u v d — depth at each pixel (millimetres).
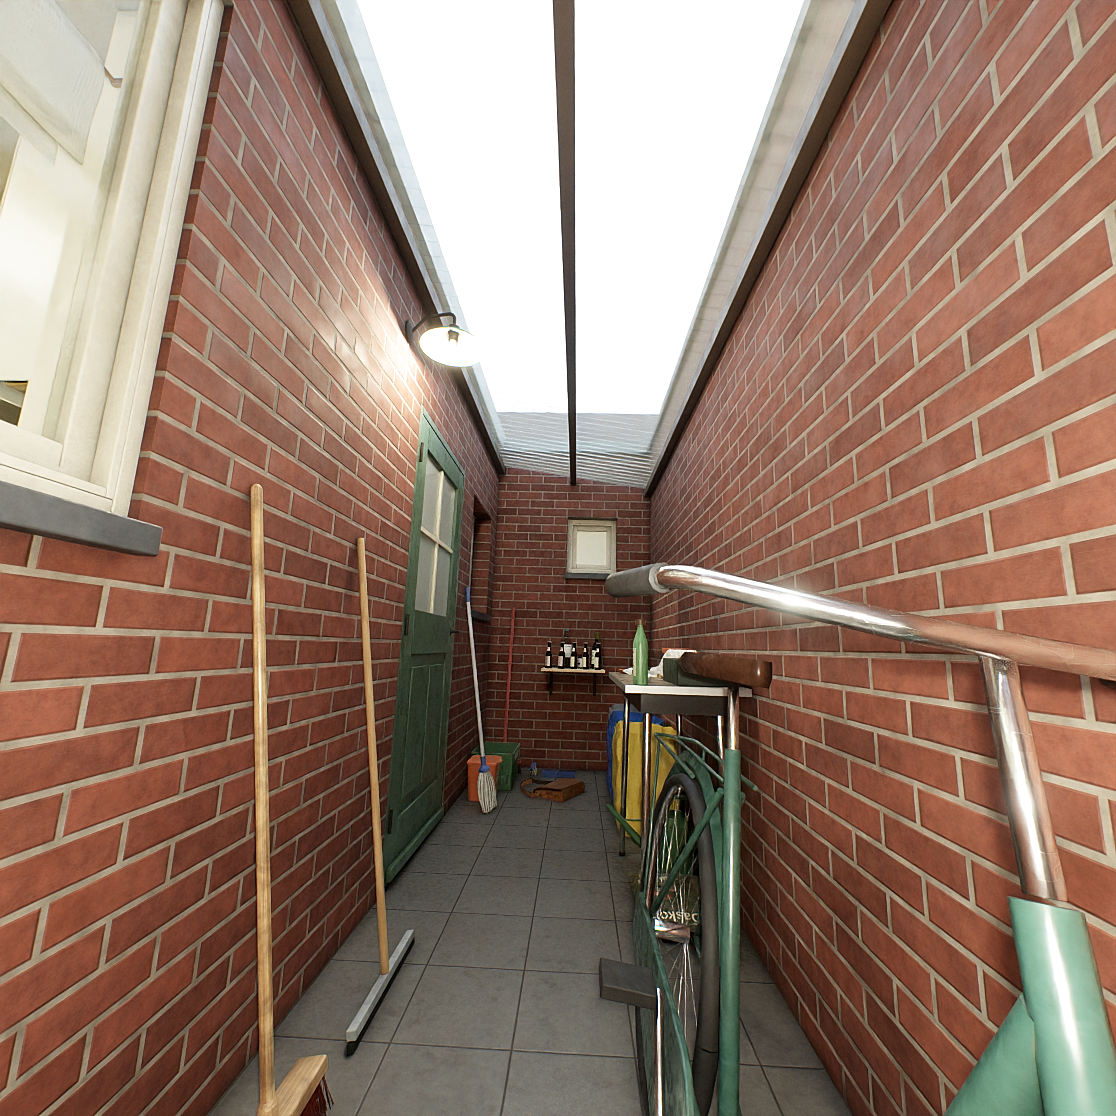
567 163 1449
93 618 742
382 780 1880
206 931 989
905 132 951
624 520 4277
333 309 1428
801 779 1319
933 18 881
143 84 867
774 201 1465
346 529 1540
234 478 1037
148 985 855
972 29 790
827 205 1253
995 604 720
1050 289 646
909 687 901
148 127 877
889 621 360
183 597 911
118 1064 802
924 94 899
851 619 370
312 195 1304
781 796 1443
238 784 1073
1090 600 586
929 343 871
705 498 2404
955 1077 772
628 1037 1241
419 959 1521
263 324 1118
